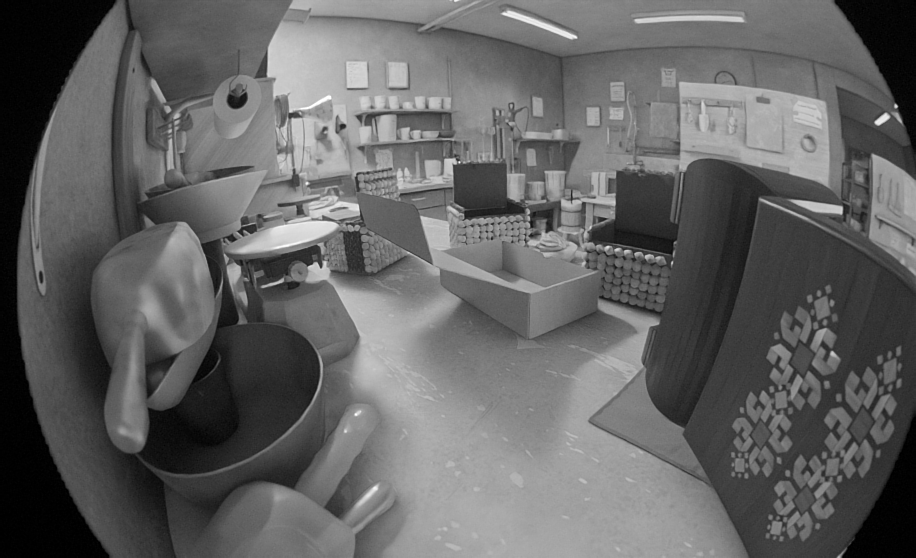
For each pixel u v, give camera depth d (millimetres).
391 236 415
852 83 1476
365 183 640
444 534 194
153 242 168
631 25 2891
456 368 385
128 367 103
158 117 445
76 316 128
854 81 1425
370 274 679
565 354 400
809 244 120
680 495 199
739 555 131
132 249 157
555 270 557
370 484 234
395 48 3066
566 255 667
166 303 158
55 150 75
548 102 4708
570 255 674
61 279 108
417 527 199
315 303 385
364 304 553
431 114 3594
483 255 645
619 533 181
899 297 56
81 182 145
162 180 576
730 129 1508
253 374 335
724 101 1499
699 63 3140
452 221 779
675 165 3535
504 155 4356
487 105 4038
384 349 425
